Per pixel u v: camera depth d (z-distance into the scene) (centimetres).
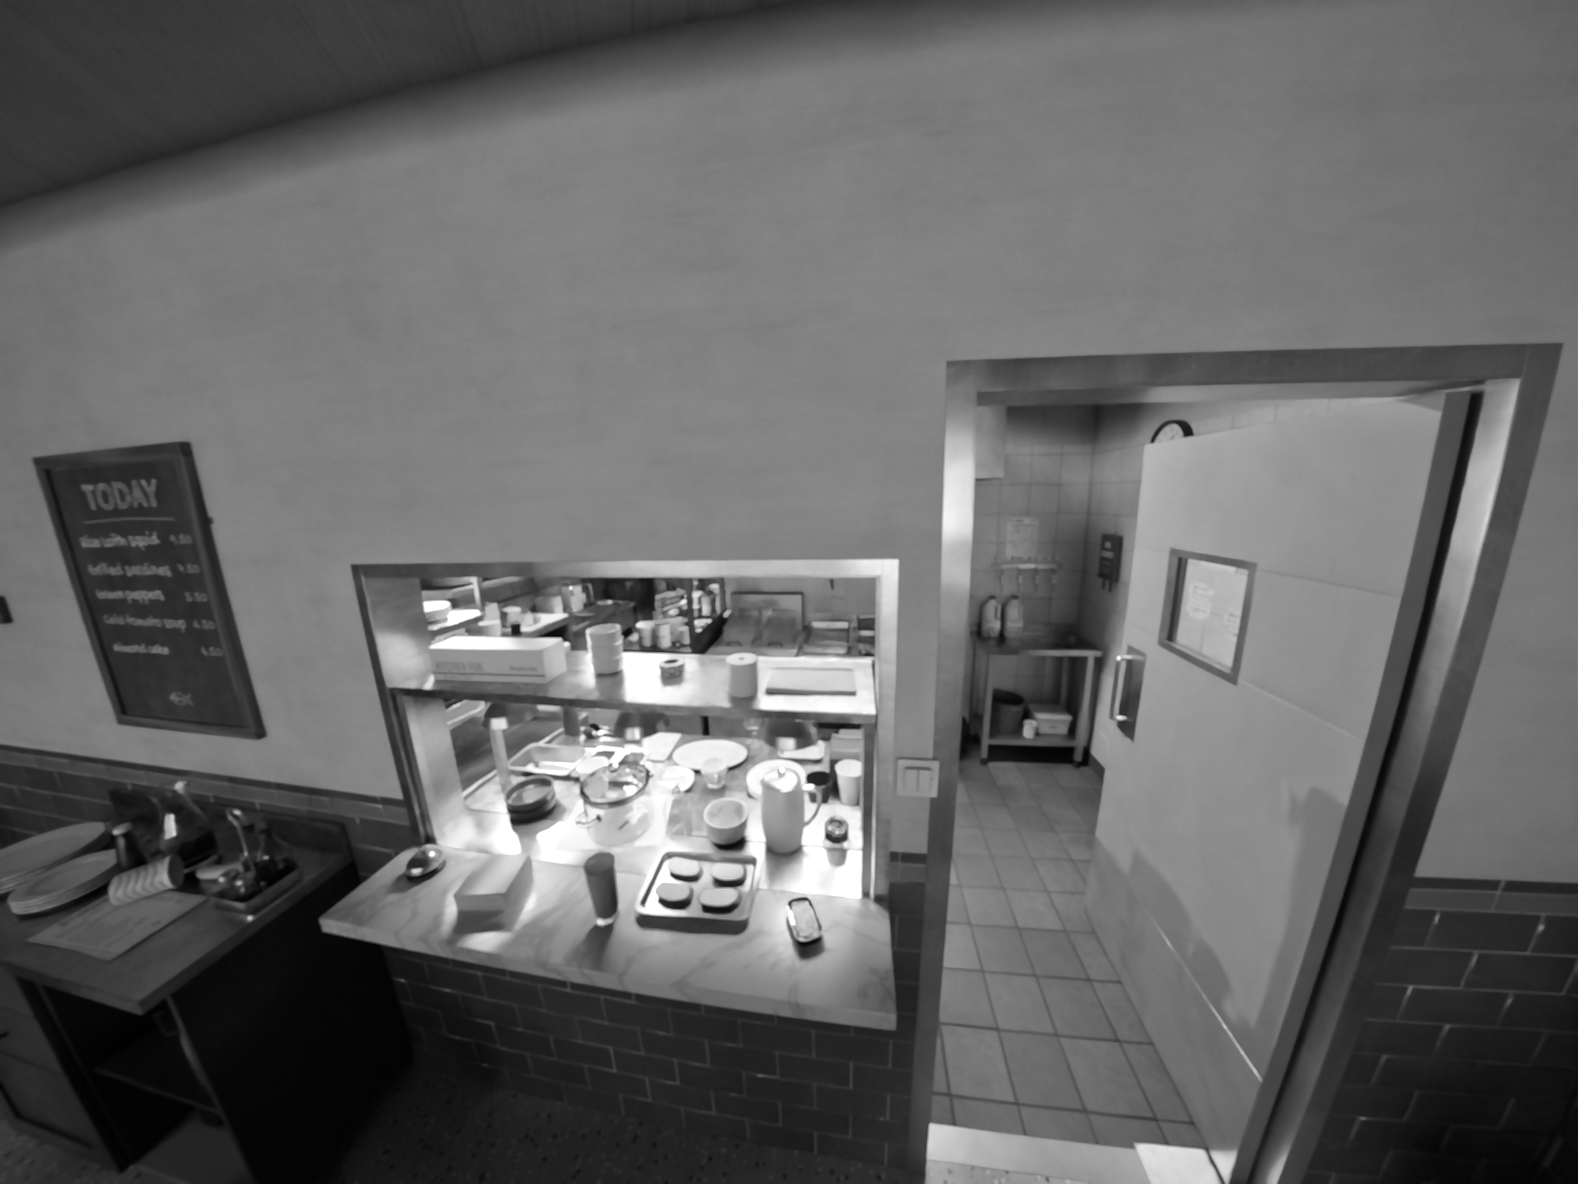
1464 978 82.5
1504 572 68.1
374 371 90.6
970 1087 131.7
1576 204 57.8
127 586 113.2
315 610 105.3
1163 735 141.1
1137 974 148.8
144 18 62.1
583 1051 122.9
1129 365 70.9
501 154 78.4
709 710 95.1
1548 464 64.5
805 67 69.1
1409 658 77.0
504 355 85.8
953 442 77.3
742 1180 113.2
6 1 57.6
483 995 124.4
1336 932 88.9
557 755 160.1
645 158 75.2
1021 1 63.2
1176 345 69.4
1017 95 65.8
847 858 109.7
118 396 102.3
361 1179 111.8
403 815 114.4
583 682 108.6
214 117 80.1
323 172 83.8
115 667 120.5
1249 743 107.8
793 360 78.5
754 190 73.9
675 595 759.3
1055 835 235.5
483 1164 115.7
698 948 87.1
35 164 86.1
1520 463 64.9
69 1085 97.5
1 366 106.5
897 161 70.1
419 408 90.7
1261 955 101.5
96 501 109.1
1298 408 149.5
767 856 111.0
